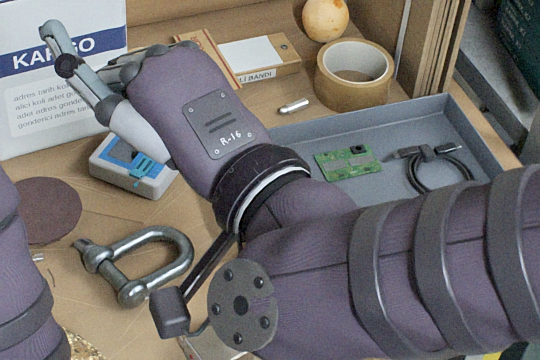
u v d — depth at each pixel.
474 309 0.403
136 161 1.063
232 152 0.596
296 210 0.550
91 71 0.624
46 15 0.975
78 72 0.620
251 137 0.604
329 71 1.159
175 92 0.601
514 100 1.200
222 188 0.581
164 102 0.598
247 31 1.274
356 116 1.134
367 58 1.213
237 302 0.479
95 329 0.937
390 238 0.432
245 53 1.207
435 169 1.116
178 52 0.616
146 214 1.043
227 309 0.483
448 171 1.116
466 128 1.138
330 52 1.196
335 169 1.101
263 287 0.469
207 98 0.604
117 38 1.037
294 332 0.462
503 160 1.139
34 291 0.576
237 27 1.278
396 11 1.180
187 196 1.065
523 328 0.396
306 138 1.130
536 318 0.389
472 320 0.410
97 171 1.065
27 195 1.025
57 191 1.032
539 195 0.393
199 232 1.031
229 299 0.482
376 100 1.167
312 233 0.467
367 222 0.443
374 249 0.430
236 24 1.283
